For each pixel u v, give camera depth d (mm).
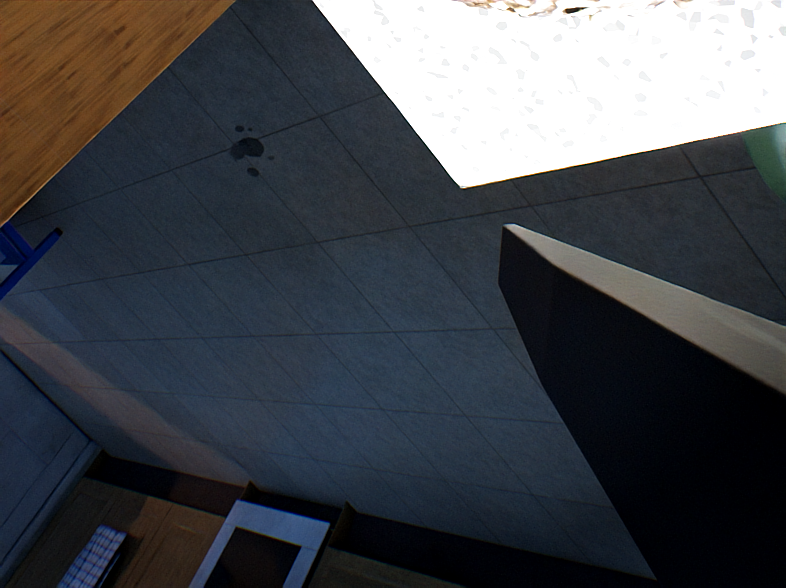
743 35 134
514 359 1591
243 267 1982
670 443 70
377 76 187
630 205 1185
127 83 463
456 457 1988
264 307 2056
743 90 140
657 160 1109
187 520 3070
